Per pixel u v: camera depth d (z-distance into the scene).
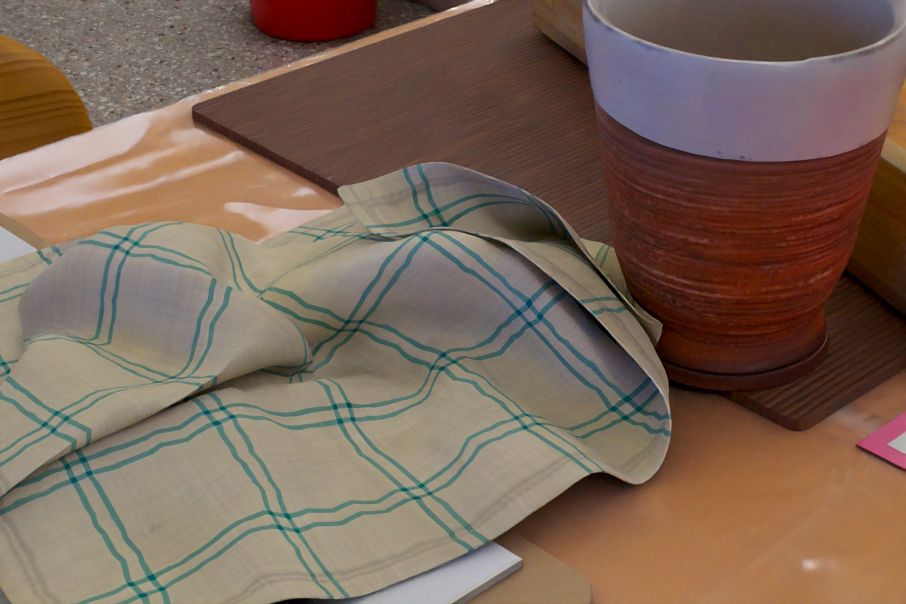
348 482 0.493
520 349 0.543
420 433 0.518
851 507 0.496
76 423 0.478
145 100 2.621
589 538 0.484
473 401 0.517
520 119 0.712
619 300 0.540
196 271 0.527
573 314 0.532
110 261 0.544
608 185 0.531
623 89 0.494
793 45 0.552
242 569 0.451
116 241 0.549
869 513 0.494
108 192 0.667
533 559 0.471
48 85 0.748
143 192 0.667
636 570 0.472
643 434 0.519
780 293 0.518
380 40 0.786
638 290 0.540
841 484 0.505
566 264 0.540
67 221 0.647
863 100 0.484
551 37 0.777
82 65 2.737
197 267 0.529
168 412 0.496
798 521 0.491
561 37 0.767
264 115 0.717
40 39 2.830
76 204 0.659
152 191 0.668
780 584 0.467
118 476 0.478
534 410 0.532
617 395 0.532
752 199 0.495
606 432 0.526
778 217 0.500
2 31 2.861
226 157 0.693
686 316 0.530
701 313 0.526
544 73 0.753
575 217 0.639
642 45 0.481
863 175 0.508
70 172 0.682
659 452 0.507
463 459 0.497
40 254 0.609
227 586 0.448
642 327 0.544
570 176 0.668
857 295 0.589
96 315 0.547
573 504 0.498
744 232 0.502
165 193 0.666
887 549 0.480
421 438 0.516
